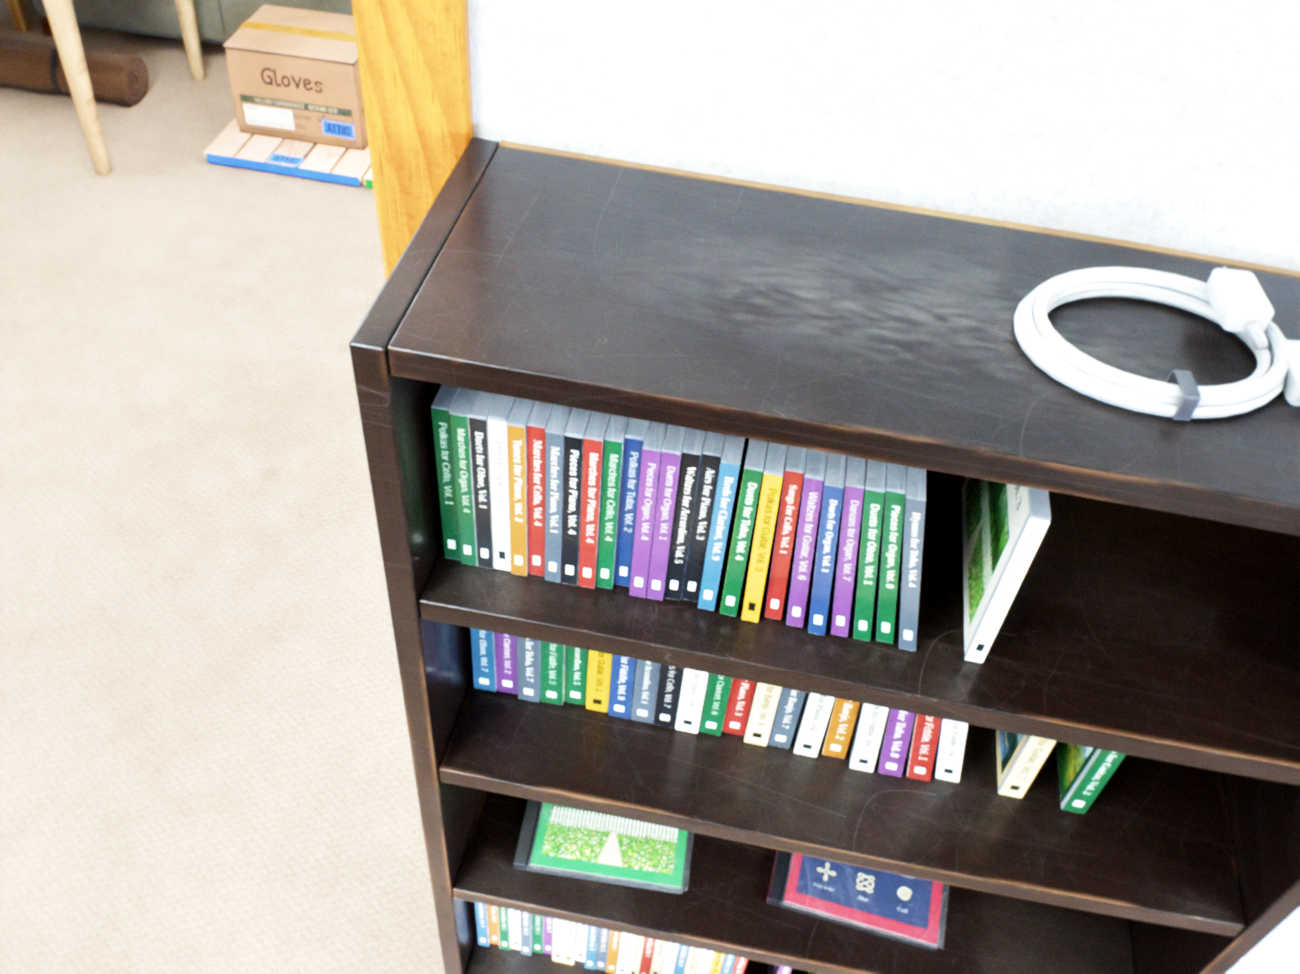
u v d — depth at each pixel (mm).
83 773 1997
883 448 515
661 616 666
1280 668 673
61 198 3223
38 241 3073
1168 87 591
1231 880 781
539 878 944
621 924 923
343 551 2394
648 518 624
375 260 3123
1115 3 567
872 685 643
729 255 598
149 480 2494
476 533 659
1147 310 591
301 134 3434
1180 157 617
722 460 621
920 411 521
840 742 812
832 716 792
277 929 1835
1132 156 621
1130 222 649
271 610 2275
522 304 555
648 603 672
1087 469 503
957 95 615
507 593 669
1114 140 617
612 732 827
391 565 638
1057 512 751
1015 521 599
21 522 2384
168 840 1925
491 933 1075
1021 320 564
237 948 1808
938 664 657
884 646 663
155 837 1926
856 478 760
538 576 680
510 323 544
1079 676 659
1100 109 606
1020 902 960
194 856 1909
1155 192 634
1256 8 554
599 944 1040
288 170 3363
